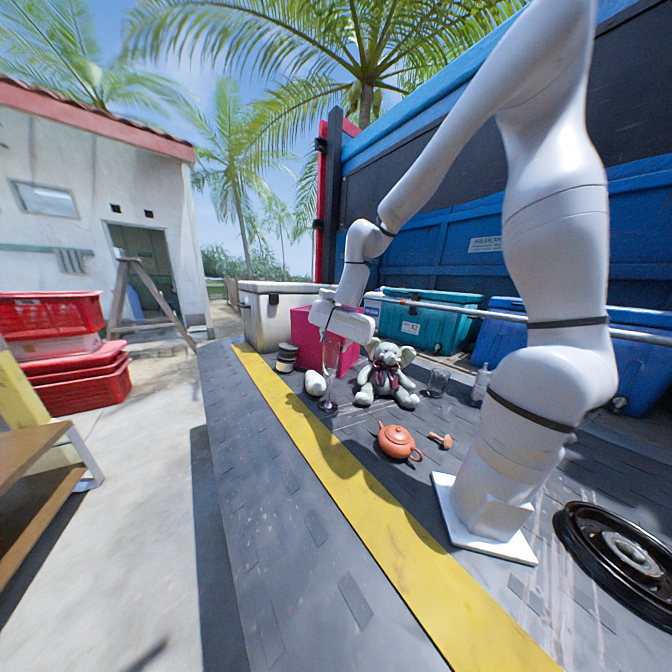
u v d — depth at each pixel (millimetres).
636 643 198
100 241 2918
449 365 997
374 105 3498
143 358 2509
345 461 420
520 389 222
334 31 2566
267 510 343
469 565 264
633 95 465
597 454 464
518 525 263
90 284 2996
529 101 218
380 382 649
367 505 334
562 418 193
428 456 447
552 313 233
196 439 1302
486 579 250
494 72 212
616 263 865
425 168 300
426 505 343
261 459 437
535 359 209
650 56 435
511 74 202
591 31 177
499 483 254
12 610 562
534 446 216
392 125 1014
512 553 268
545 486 381
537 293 236
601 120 510
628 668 184
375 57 2861
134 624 566
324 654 202
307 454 433
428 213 1525
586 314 210
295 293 1057
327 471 395
